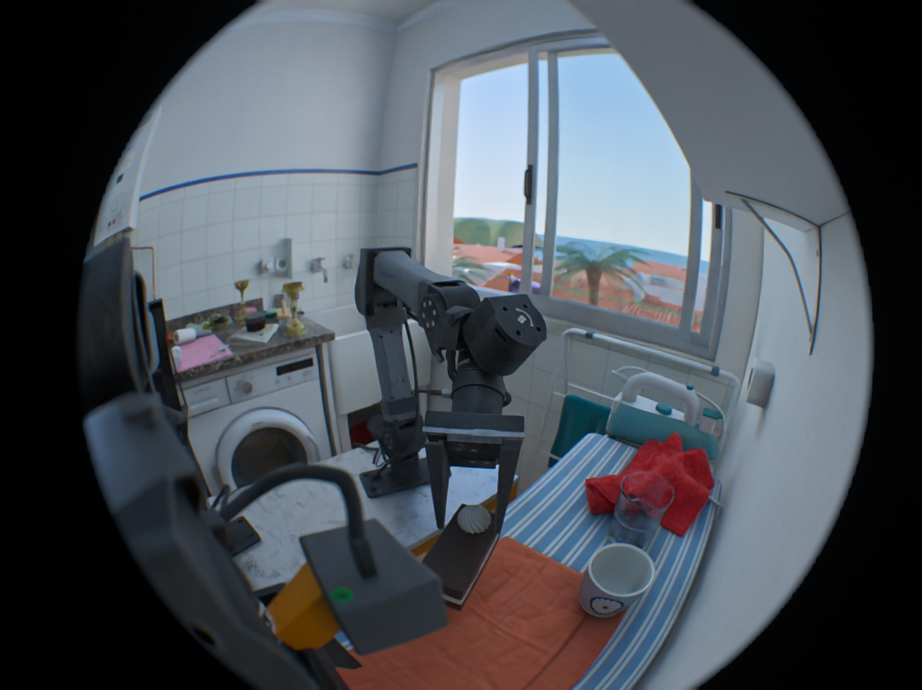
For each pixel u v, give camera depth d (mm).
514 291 1789
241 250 1334
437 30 1272
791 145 74
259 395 1057
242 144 1139
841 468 70
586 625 280
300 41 1057
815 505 94
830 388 134
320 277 1718
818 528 69
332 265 1755
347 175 1657
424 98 1453
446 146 1651
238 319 1238
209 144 987
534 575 362
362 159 1694
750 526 244
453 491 666
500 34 1067
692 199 857
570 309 1259
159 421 57
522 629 284
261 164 1268
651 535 410
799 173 98
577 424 958
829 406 128
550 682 205
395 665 224
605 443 655
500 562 385
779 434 273
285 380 1123
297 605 100
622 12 51
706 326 948
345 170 1634
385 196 1795
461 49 1223
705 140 144
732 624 115
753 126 88
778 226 438
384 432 632
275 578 387
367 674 203
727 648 82
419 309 458
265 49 921
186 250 1091
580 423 952
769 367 406
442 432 337
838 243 113
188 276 1135
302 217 1540
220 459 918
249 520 491
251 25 688
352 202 1735
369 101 1580
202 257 1174
